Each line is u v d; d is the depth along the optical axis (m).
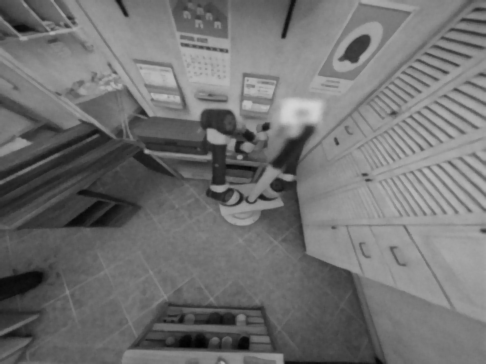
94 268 1.213
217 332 0.896
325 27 0.627
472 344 0.675
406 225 0.622
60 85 1.503
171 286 1.188
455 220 0.487
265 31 0.653
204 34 0.677
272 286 1.251
